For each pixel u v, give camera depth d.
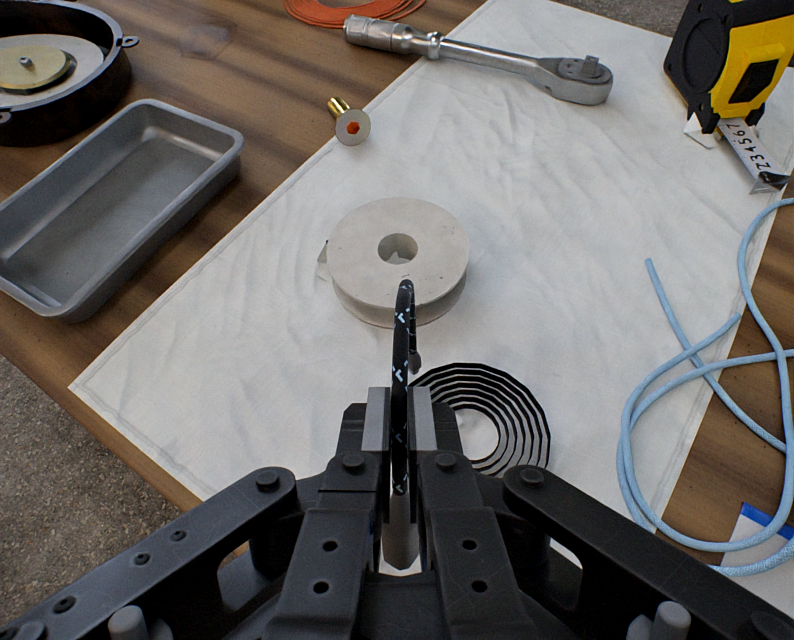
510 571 0.085
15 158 0.449
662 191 0.401
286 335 0.343
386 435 0.133
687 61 0.431
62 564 1.061
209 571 0.097
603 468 0.291
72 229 0.395
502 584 0.082
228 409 0.316
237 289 0.364
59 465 1.175
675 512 0.277
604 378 0.320
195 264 0.377
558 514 0.104
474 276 0.363
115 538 1.087
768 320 0.338
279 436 0.306
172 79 0.502
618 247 0.373
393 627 0.081
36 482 1.155
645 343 0.331
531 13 0.542
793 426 0.300
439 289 0.325
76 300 0.327
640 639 0.085
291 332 0.344
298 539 0.091
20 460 1.183
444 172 0.418
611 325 0.339
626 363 0.324
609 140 0.433
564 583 0.112
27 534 1.096
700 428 0.302
